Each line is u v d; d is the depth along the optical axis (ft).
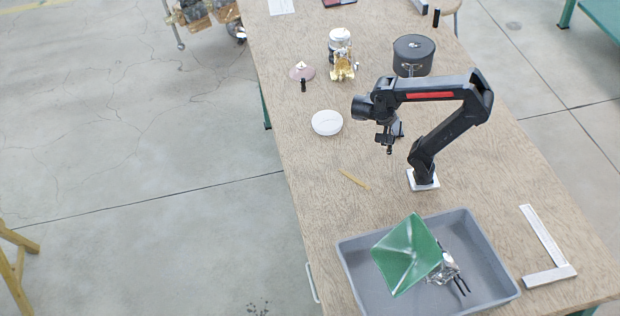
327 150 5.851
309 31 7.315
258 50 7.109
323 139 5.964
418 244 4.372
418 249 4.388
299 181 5.588
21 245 8.084
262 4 7.821
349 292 4.723
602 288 4.592
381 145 5.294
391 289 4.312
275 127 6.138
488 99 4.459
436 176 5.468
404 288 4.228
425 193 5.381
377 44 7.028
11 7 13.573
